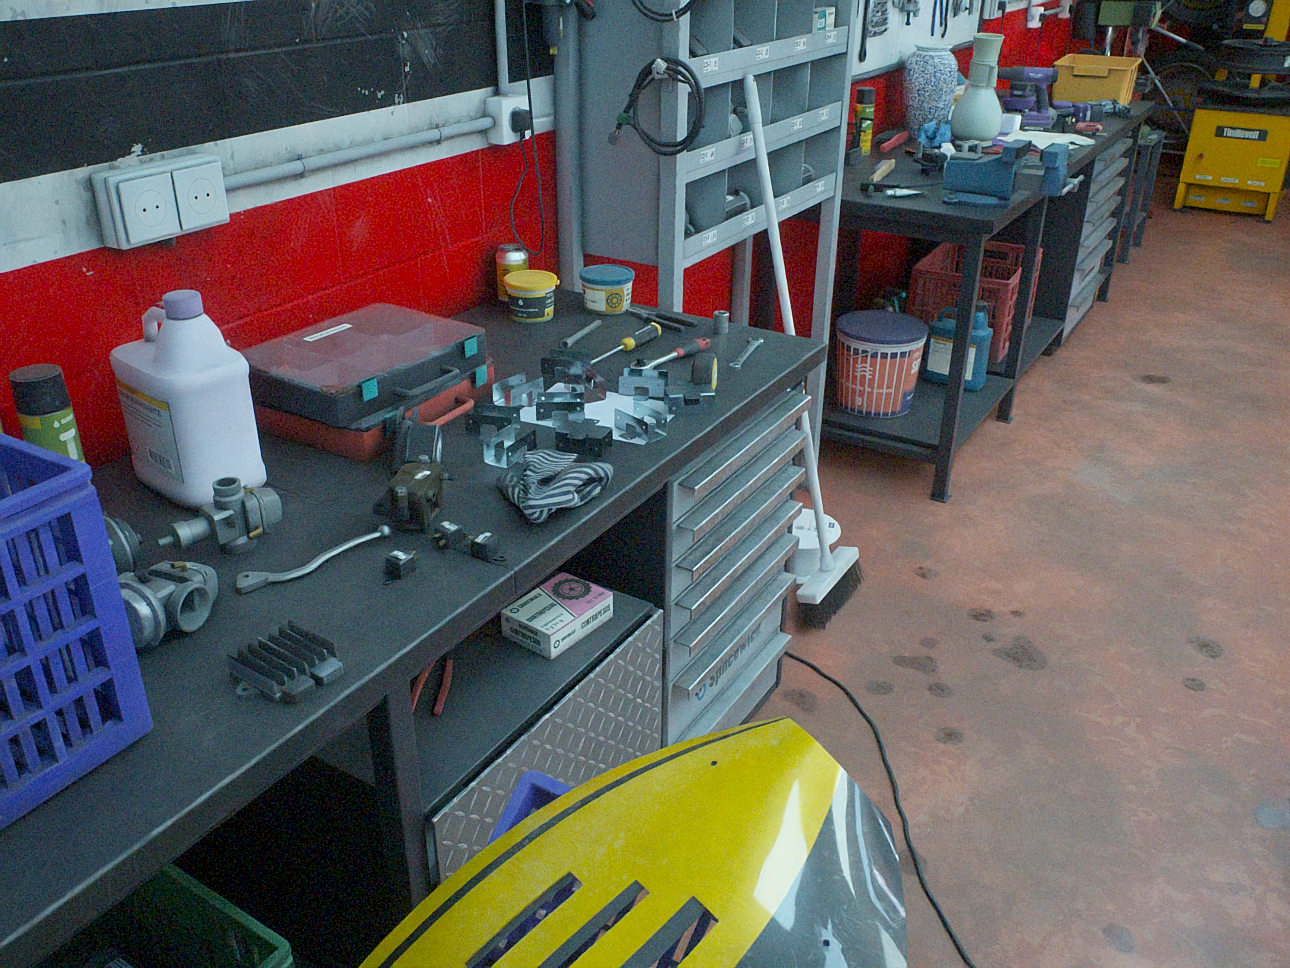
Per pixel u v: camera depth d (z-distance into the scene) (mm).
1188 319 4945
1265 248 5965
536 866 1105
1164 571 3087
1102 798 2305
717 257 3236
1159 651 2758
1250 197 6502
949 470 3405
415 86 2051
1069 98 4591
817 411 3373
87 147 1550
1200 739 2469
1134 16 5341
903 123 4268
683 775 1127
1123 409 4067
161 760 1114
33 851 1007
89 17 1508
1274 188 6335
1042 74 4040
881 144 3886
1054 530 3283
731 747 1139
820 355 2163
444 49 2091
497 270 2335
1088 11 5474
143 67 1591
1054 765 2392
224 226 1773
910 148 3868
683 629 2016
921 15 4087
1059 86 4588
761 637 2371
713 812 1086
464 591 1388
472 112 2199
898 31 3935
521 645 1777
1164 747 2445
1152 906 2058
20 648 1001
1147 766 2391
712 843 1066
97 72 1536
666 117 2284
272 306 1895
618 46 2318
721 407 1894
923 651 2751
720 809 1086
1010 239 4420
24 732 1025
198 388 1491
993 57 3763
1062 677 2663
